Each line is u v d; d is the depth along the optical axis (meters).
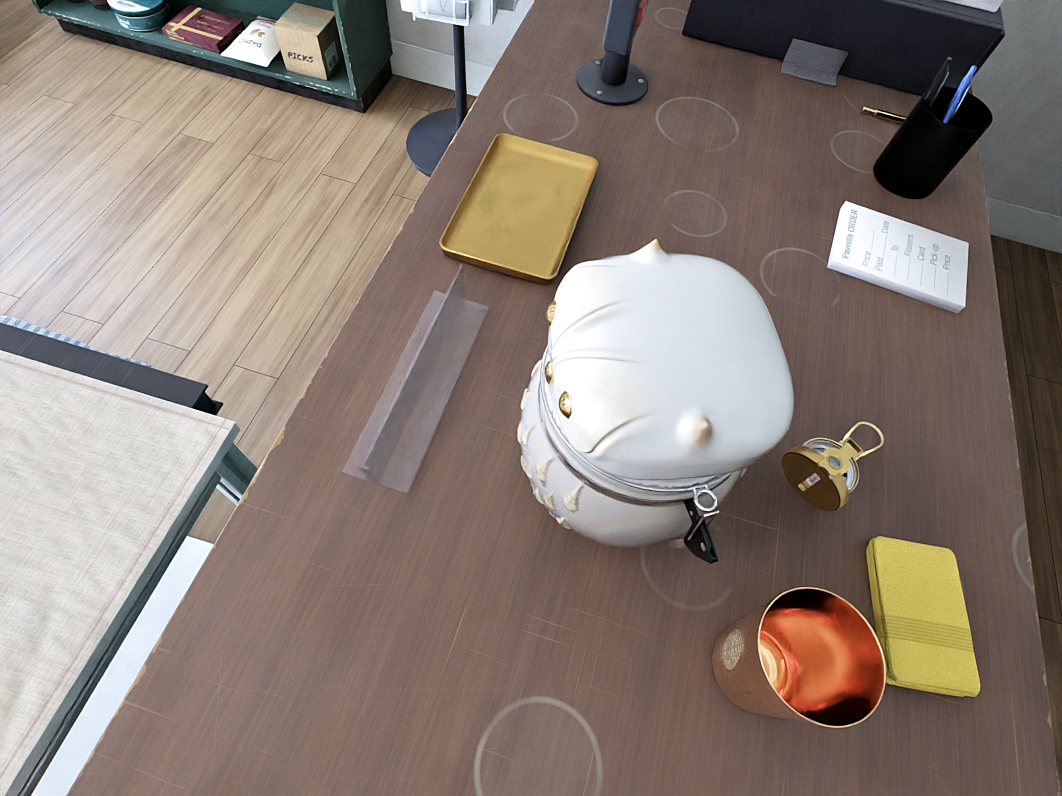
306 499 0.485
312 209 1.867
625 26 0.692
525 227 0.649
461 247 0.627
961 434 0.570
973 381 0.602
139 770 0.388
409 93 2.188
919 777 0.424
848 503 0.524
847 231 0.677
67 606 0.492
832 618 0.386
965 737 0.439
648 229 0.669
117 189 1.840
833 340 0.613
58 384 0.588
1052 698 1.334
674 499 0.368
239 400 1.524
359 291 1.726
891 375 0.597
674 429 0.308
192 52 2.054
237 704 0.411
